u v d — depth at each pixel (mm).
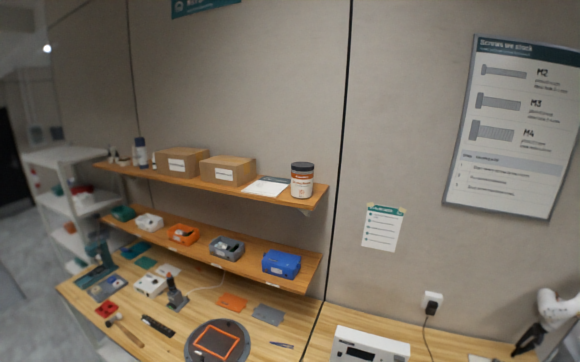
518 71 593
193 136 1180
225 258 1052
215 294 1231
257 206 1177
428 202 861
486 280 863
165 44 1053
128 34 1121
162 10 991
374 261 1037
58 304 1951
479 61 631
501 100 643
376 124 839
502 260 812
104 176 1673
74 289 1140
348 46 780
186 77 1074
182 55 1039
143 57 1132
